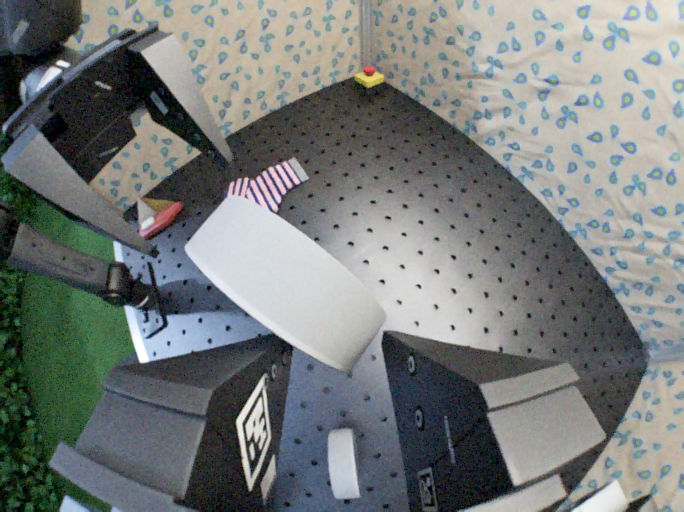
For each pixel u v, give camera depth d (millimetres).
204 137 128
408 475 64
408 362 79
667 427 147
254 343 82
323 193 558
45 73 62
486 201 524
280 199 553
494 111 483
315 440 365
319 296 89
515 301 431
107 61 77
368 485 324
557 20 216
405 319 439
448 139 607
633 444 200
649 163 215
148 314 467
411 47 546
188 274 505
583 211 409
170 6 294
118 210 579
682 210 178
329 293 91
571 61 250
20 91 63
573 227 456
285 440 367
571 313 403
